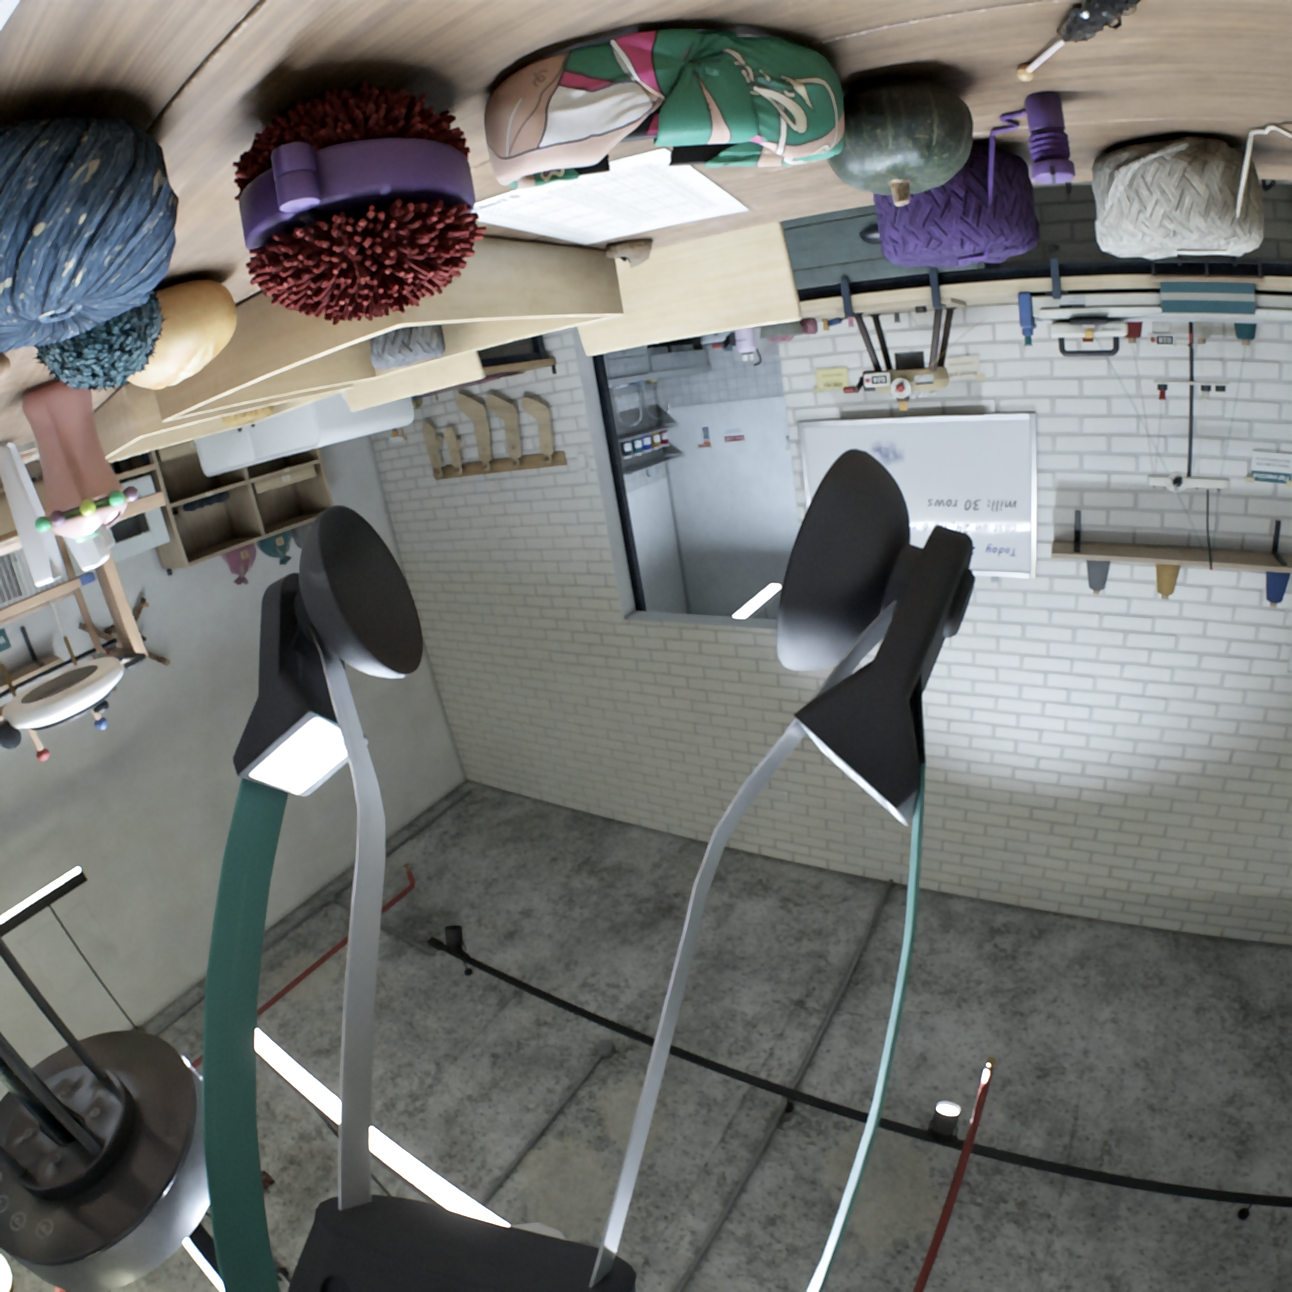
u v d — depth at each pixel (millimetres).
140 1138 248
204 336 363
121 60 120
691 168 376
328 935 3574
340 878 4064
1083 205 1854
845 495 103
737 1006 2867
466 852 4193
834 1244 68
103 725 1268
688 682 3563
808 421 2676
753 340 2010
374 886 112
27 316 149
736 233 818
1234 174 291
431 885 3922
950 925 3075
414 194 203
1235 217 301
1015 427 2284
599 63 196
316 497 3555
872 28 203
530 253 509
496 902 3725
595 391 3240
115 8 97
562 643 3907
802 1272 1759
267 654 127
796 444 2760
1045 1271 1565
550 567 3719
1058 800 2775
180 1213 228
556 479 3454
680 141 213
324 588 124
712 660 3426
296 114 179
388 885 3958
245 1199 89
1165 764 2462
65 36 96
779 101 213
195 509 3010
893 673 96
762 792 3612
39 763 2543
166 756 3118
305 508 3655
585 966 3210
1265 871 2363
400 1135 2388
